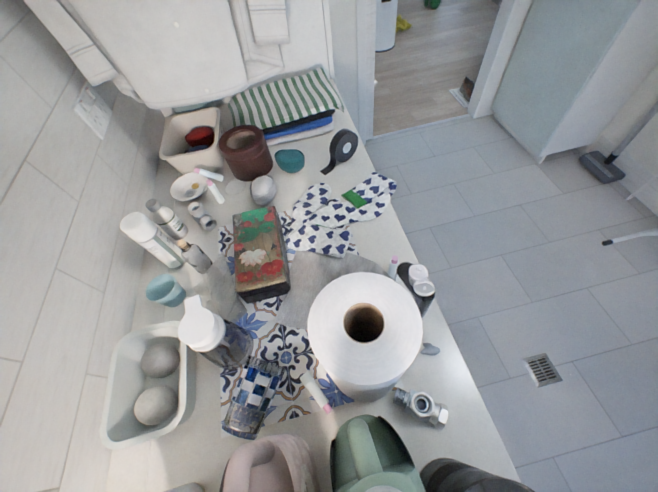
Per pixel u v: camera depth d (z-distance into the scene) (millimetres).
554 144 1806
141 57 564
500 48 1841
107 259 567
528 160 1959
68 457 402
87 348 474
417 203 1857
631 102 1622
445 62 2747
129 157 729
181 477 439
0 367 350
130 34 532
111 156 659
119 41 536
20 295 393
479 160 2006
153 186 809
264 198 690
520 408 1209
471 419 441
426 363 490
